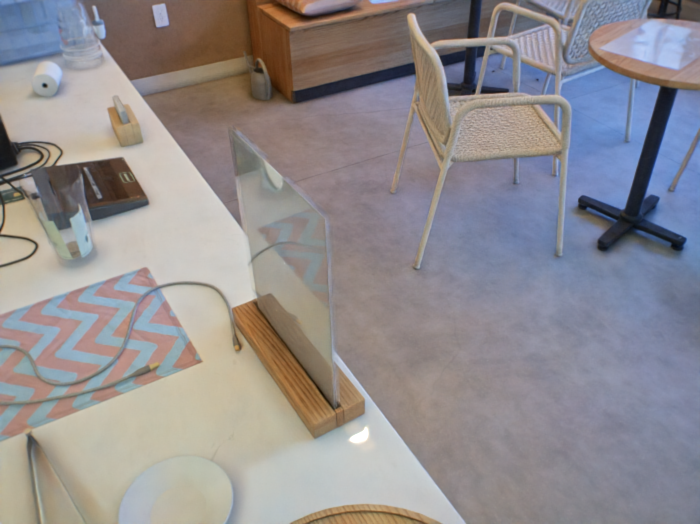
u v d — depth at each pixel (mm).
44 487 736
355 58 3664
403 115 3512
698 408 1955
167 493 721
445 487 1758
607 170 3039
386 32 3675
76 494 728
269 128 3412
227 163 3132
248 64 3764
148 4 3504
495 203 2833
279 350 854
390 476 742
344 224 2723
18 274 1034
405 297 2361
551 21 2701
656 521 1674
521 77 3889
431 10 3748
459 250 2575
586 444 1860
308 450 770
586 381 2042
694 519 1677
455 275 2455
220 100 3687
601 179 2977
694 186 2922
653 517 1683
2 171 1286
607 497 1729
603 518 1682
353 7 3601
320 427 771
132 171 1280
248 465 755
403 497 721
